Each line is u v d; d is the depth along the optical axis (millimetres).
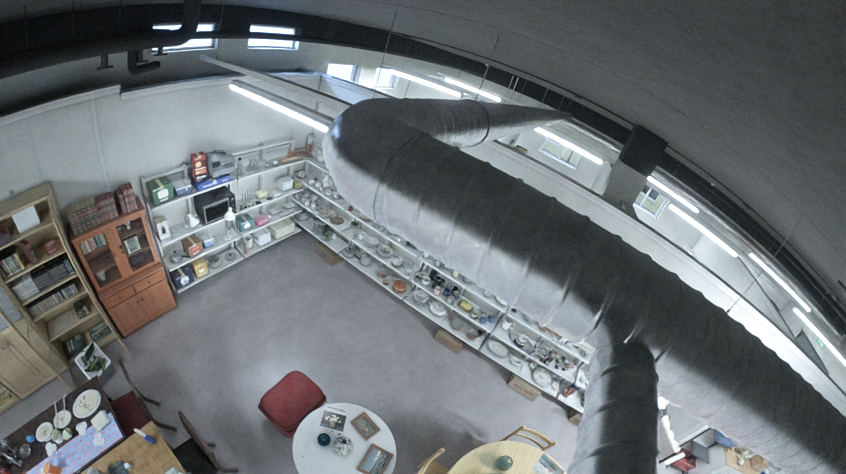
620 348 421
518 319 3216
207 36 1924
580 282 448
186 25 1117
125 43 860
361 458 2077
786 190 535
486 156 3076
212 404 2361
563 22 533
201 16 2204
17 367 1032
